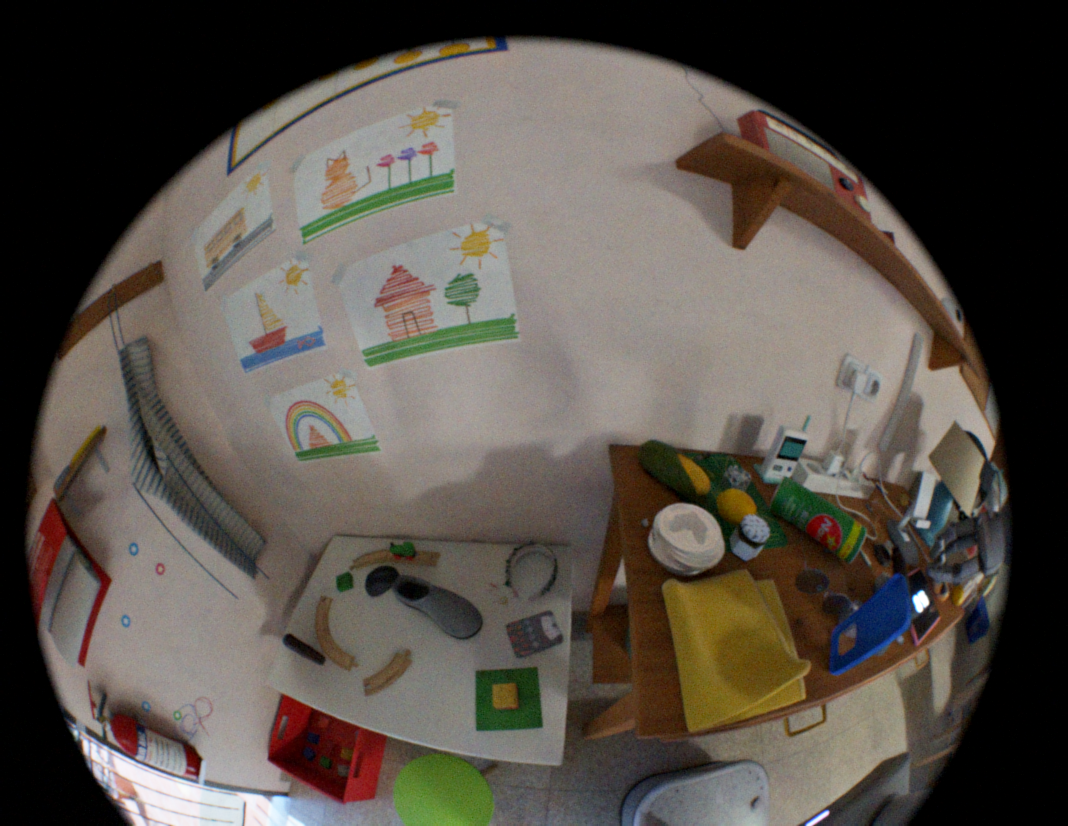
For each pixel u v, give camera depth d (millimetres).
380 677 582
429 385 512
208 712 460
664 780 552
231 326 373
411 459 651
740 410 455
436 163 202
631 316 379
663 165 170
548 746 482
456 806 526
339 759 788
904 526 325
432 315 409
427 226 291
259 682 710
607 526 709
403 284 366
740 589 317
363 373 495
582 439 568
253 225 207
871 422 352
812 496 329
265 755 623
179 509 411
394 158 183
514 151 189
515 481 669
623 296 357
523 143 176
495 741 495
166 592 415
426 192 243
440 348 455
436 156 191
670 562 356
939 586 167
